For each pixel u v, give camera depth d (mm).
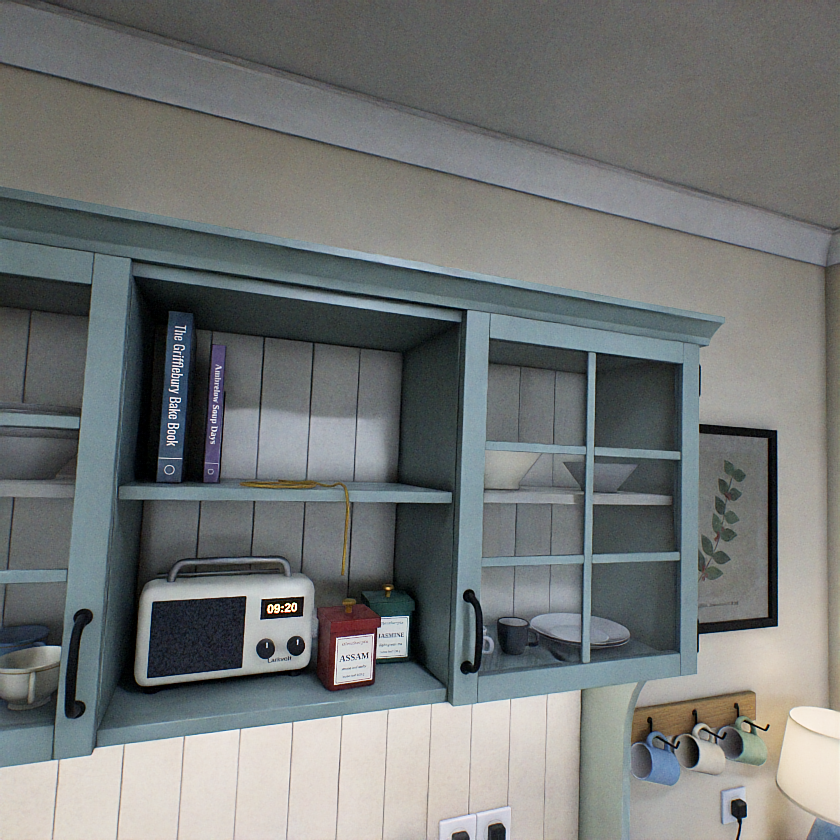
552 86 1067
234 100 1067
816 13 874
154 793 952
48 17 926
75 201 658
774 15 881
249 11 916
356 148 1165
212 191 1064
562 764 1250
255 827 1009
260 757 1017
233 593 829
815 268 1696
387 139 1178
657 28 917
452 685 835
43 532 912
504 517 1227
